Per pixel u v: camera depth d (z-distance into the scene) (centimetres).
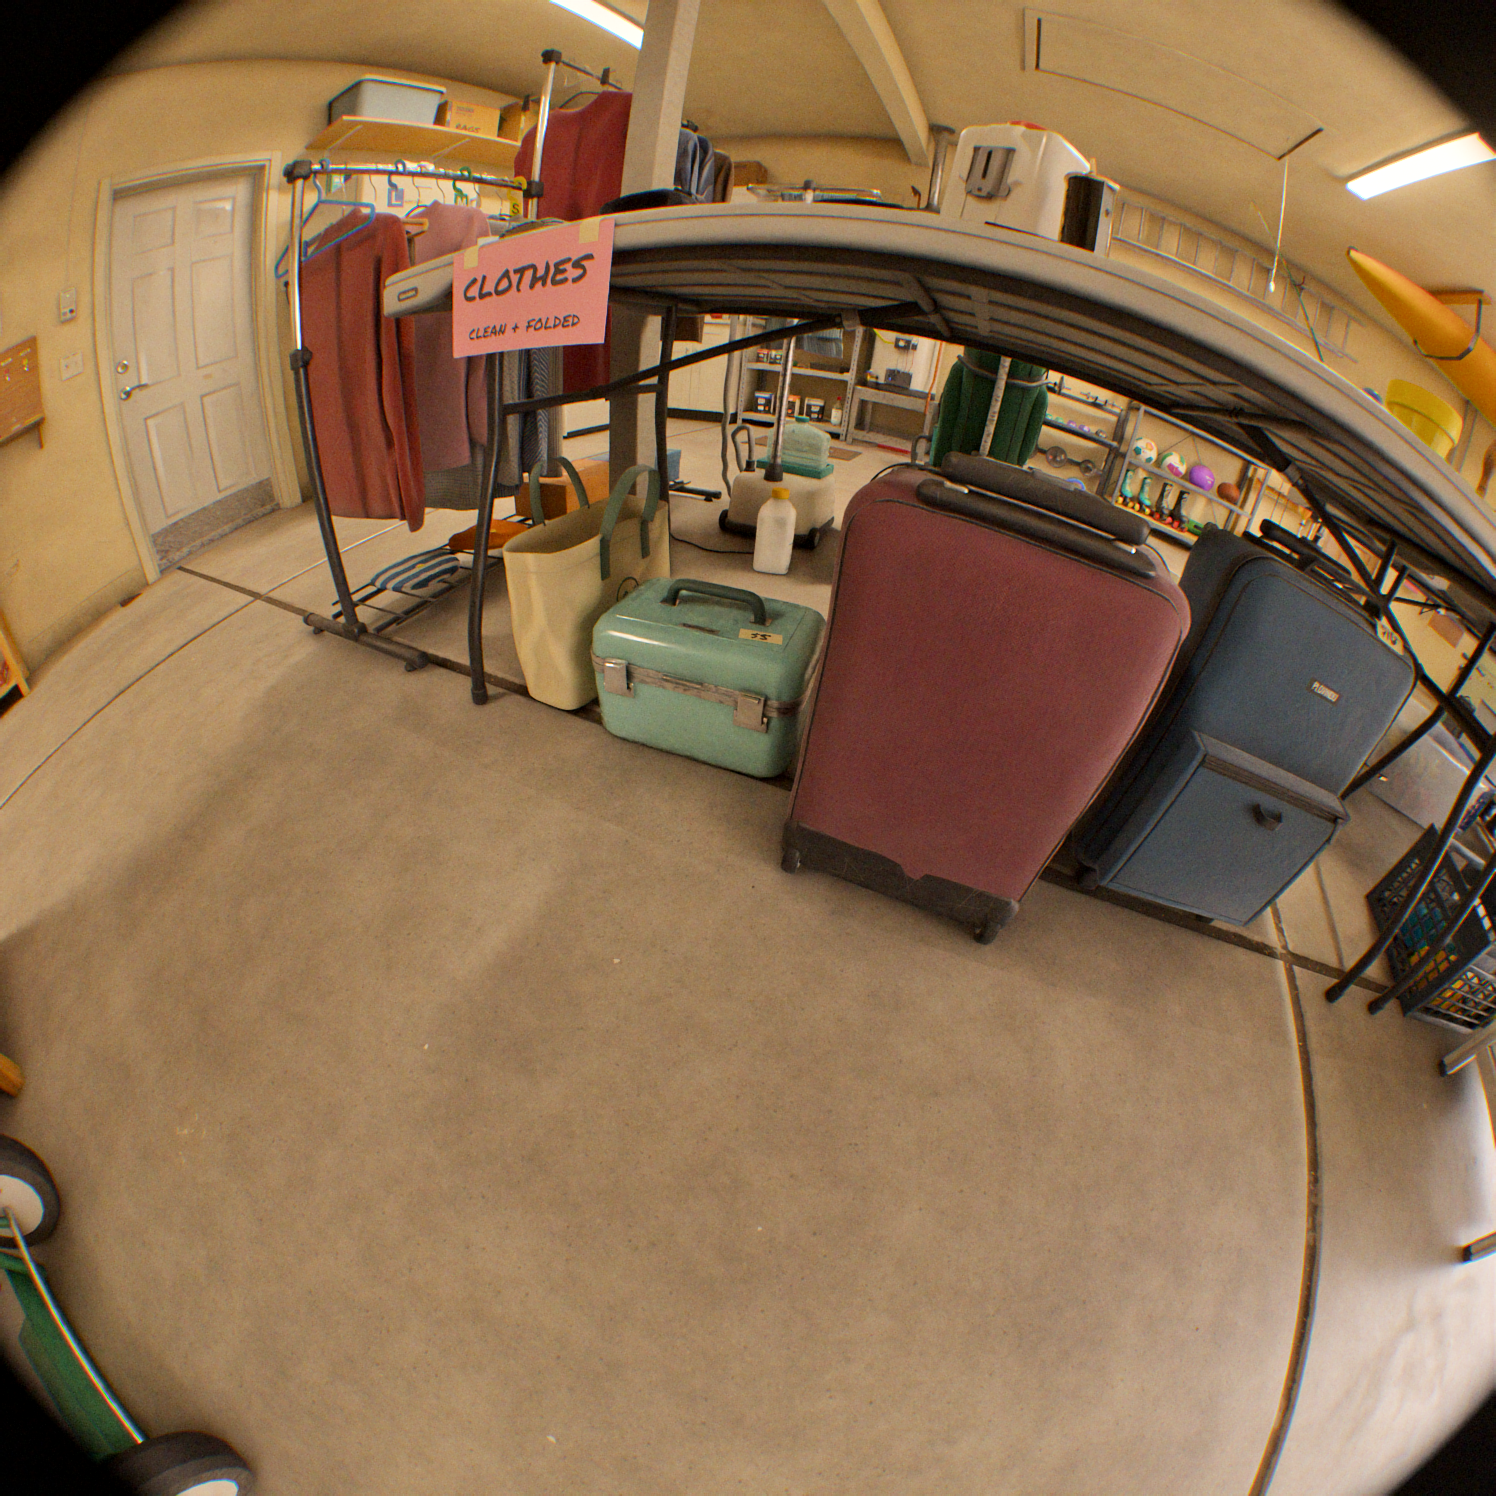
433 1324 26.1
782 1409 25.1
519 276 38.3
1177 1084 49.7
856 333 309.2
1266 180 80.4
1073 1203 40.2
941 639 43.8
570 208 87.8
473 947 58.0
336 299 56.1
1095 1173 42.5
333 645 103.6
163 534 141.8
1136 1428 16.9
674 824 76.2
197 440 137.5
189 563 153.4
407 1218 33.7
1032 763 47.1
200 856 57.4
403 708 88.9
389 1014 49.4
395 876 63.2
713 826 76.7
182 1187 24.7
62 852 46.9
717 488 213.7
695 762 86.0
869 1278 35.8
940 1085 51.5
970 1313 32.2
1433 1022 46.2
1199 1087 48.9
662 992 57.6
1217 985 60.5
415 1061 46.3
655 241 33.7
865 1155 45.6
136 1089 29.6
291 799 69.4
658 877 69.2
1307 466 54.2
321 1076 41.7
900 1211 41.1
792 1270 36.4
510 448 98.0
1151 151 117.7
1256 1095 46.5
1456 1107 30.8
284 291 129.0
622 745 87.3
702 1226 39.1
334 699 89.1
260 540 166.5
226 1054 39.0
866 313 58.6
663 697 77.8
